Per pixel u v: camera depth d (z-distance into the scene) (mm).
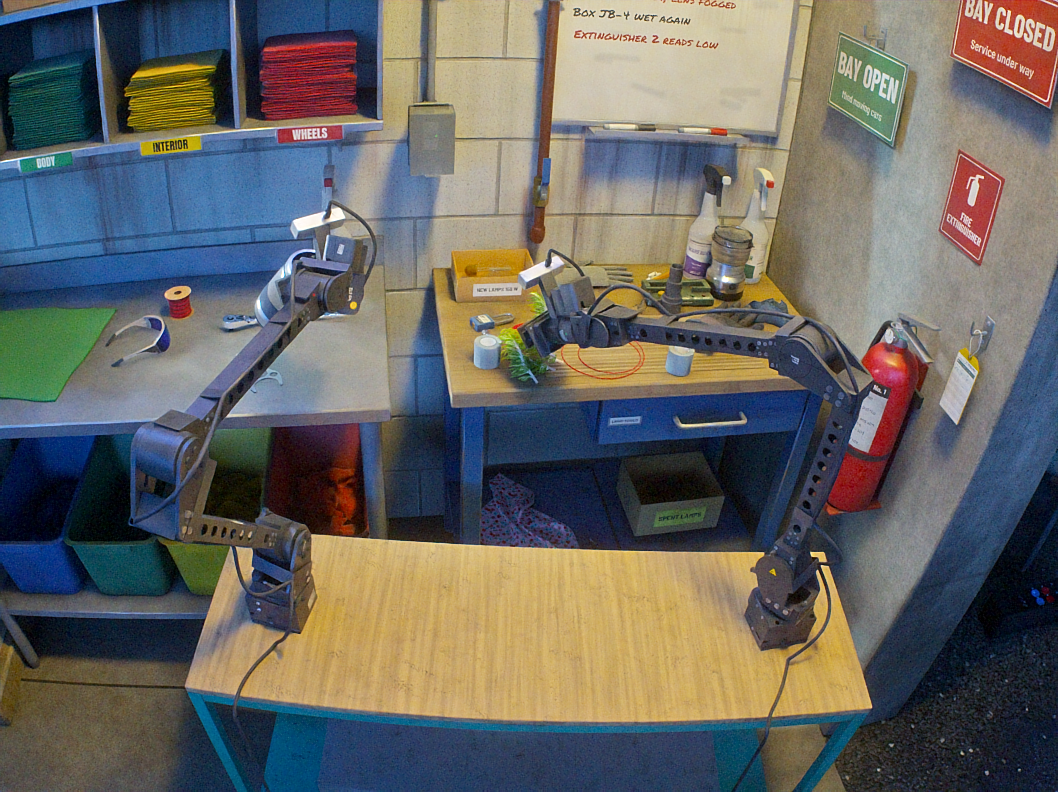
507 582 1445
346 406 1517
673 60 1802
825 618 1390
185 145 1455
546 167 1847
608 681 1274
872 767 1821
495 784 1551
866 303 1720
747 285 2071
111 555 1745
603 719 1211
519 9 1691
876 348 1501
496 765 1590
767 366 1752
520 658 1306
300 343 1688
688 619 1388
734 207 2079
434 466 2436
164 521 926
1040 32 1001
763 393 1766
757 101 1892
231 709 1903
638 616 1392
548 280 1496
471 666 1286
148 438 911
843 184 1766
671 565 1496
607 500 2344
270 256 1929
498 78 1784
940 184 1397
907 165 1500
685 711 1225
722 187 1913
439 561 1477
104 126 1403
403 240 1992
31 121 1397
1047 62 1003
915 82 1421
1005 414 1280
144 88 1424
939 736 1884
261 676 1230
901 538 1607
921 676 1828
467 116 1829
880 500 1694
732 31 1773
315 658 1273
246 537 1136
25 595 1796
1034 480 1423
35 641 1971
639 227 2074
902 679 1809
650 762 1607
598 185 1987
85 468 1911
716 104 1885
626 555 1514
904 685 1834
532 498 2329
